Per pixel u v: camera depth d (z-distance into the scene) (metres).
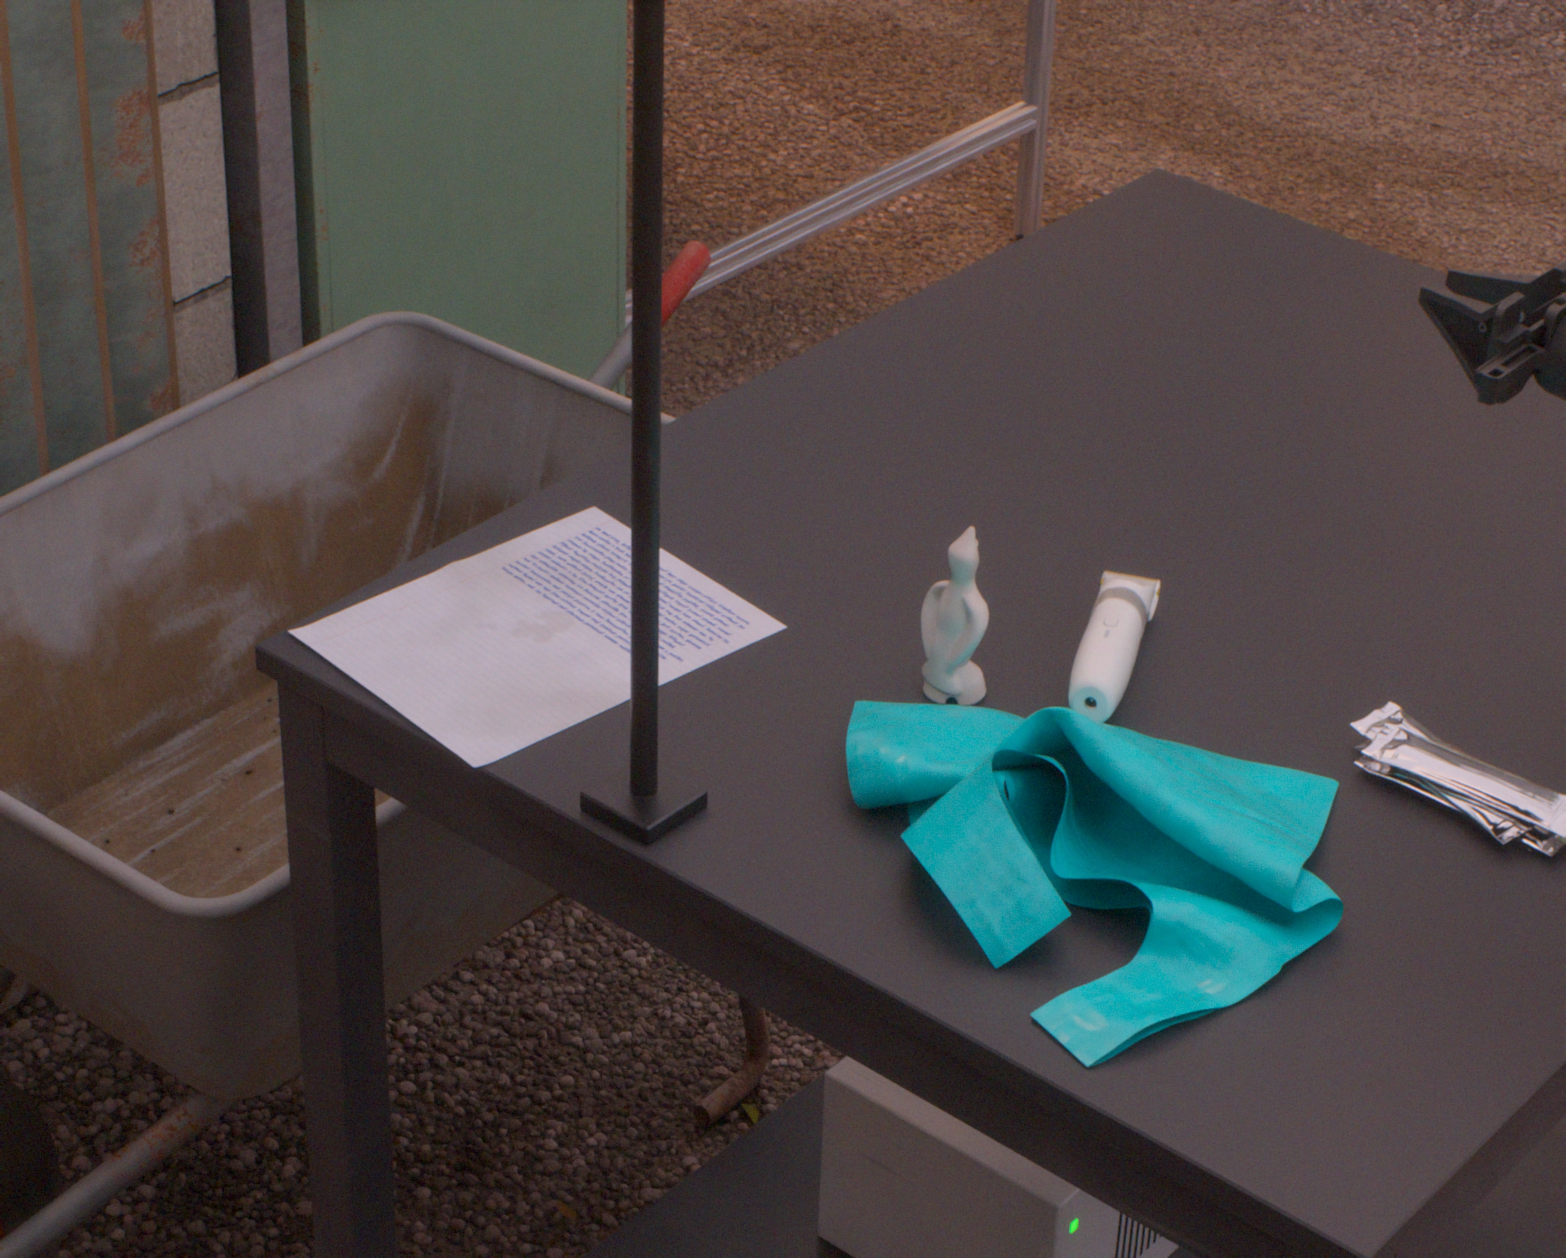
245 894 2.404
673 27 5.528
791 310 4.653
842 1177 2.644
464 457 3.177
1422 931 1.935
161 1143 2.705
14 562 2.889
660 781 2.016
